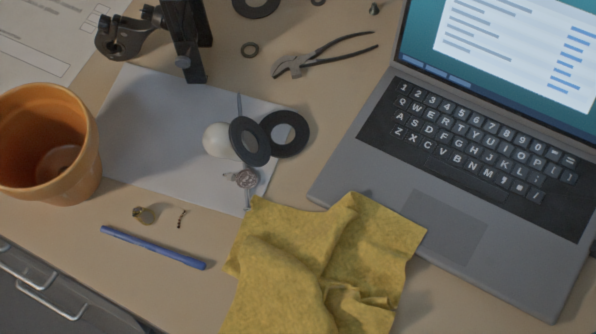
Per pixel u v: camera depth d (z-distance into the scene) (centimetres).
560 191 106.2
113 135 116.0
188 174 112.4
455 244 104.0
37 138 111.7
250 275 104.2
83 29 124.8
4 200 113.1
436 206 106.4
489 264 102.6
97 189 112.8
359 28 121.3
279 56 120.2
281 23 122.8
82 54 122.8
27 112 108.0
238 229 108.7
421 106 112.9
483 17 103.7
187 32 112.8
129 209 111.1
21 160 110.7
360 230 106.1
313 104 116.2
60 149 114.2
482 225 104.9
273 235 107.7
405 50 113.1
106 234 109.8
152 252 108.2
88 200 112.2
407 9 108.9
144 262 107.6
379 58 118.8
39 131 111.1
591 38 98.1
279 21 122.9
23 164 111.1
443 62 111.1
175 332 103.3
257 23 123.1
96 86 120.2
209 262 107.0
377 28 121.1
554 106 106.4
